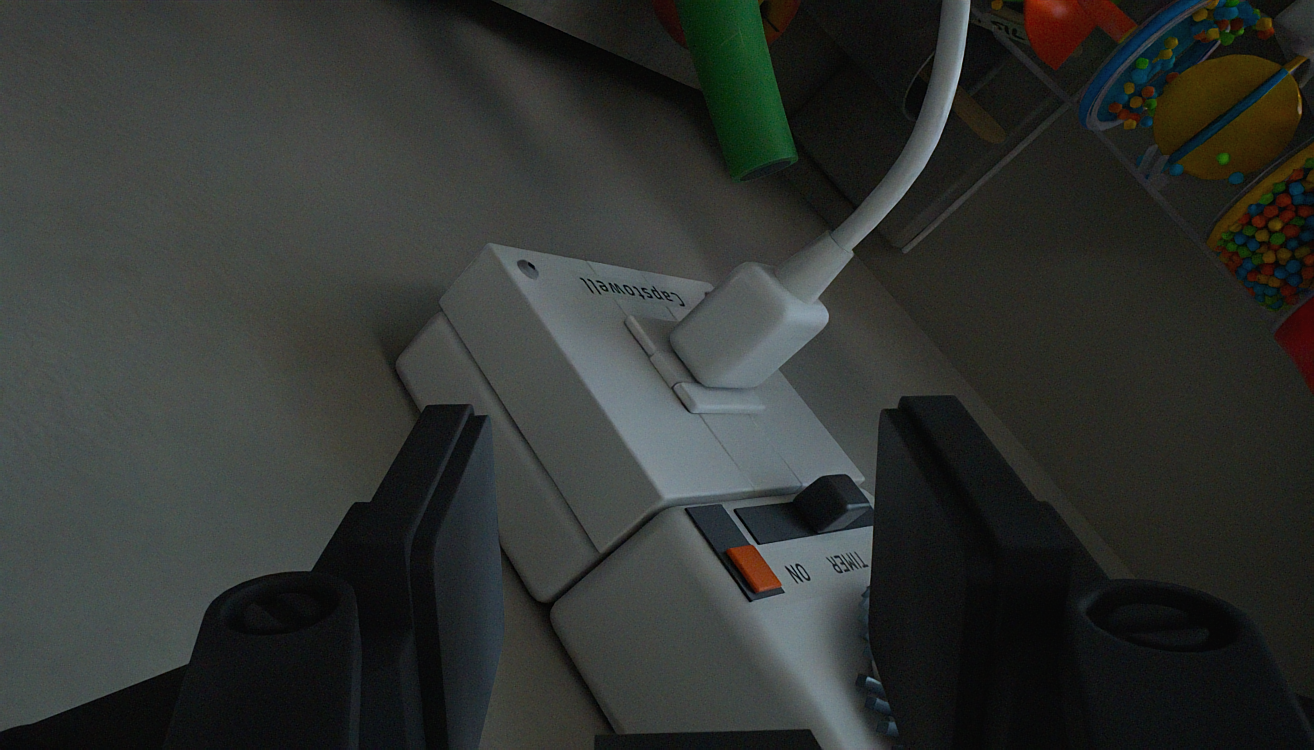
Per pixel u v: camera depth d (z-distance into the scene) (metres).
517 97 0.476
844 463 0.296
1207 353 0.544
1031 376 0.597
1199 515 0.547
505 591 0.246
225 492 0.214
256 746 0.073
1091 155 0.578
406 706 0.094
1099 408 0.576
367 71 0.394
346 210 0.318
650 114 0.589
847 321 0.554
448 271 0.331
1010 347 0.604
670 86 0.658
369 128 0.364
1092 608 0.084
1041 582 0.086
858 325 0.561
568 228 0.412
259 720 0.076
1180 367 0.552
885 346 0.566
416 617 0.098
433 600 0.097
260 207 0.290
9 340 0.206
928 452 0.108
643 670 0.227
